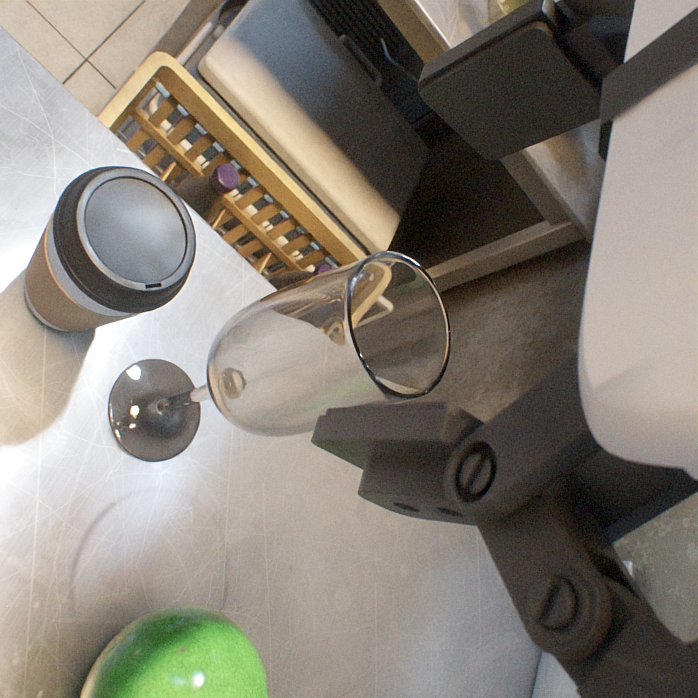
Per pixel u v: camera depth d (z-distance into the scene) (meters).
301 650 0.441
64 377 0.382
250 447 0.448
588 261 0.909
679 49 0.098
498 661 0.553
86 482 0.378
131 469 0.395
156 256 0.315
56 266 0.310
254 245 1.076
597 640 0.088
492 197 1.229
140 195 0.318
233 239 1.085
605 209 0.100
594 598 0.089
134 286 0.302
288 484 0.461
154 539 0.395
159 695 0.291
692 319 0.080
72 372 0.385
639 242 0.091
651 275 0.087
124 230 0.308
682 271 0.084
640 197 0.094
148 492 0.399
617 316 0.089
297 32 1.164
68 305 0.327
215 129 0.906
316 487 0.475
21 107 0.397
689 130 0.091
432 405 0.119
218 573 0.416
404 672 0.490
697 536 0.570
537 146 0.853
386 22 1.559
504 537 0.104
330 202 1.156
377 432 0.125
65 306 0.330
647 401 0.081
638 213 0.093
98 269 0.294
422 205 1.442
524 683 0.567
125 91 0.807
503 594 0.573
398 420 0.122
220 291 0.458
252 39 1.096
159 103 1.303
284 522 0.453
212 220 1.035
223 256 0.465
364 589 0.483
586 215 0.896
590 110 0.161
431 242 1.297
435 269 1.095
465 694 0.523
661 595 0.561
